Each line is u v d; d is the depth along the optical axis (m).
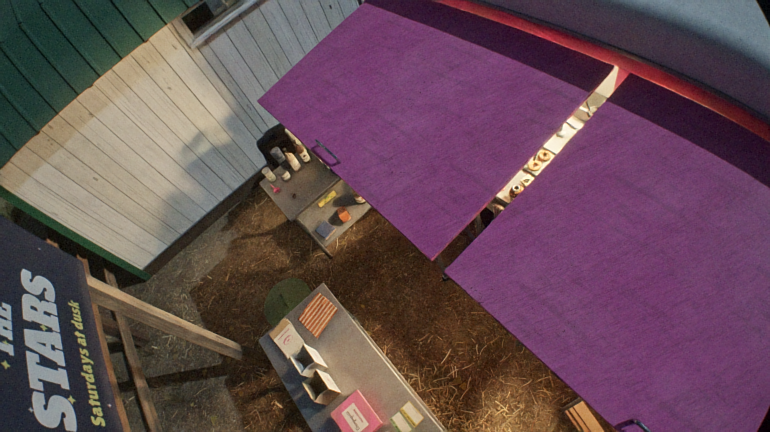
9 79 2.541
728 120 1.147
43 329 1.322
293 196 3.163
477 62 1.695
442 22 1.911
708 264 1.004
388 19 2.096
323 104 1.974
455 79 1.699
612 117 1.327
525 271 1.213
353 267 3.659
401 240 3.652
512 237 1.280
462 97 1.637
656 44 1.230
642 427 0.870
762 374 0.818
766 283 0.909
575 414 2.289
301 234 4.068
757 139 1.078
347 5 4.015
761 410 0.776
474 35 1.781
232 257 4.199
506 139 1.459
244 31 3.519
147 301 4.257
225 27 3.389
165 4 2.890
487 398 2.732
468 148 1.508
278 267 3.934
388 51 1.967
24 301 1.326
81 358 1.405
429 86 1.741
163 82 3.328
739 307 0.921
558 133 2.607
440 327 3.113
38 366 1.173
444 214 1.417
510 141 1.448
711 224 1.045
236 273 4.063
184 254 4.458
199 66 3.450
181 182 4.015
